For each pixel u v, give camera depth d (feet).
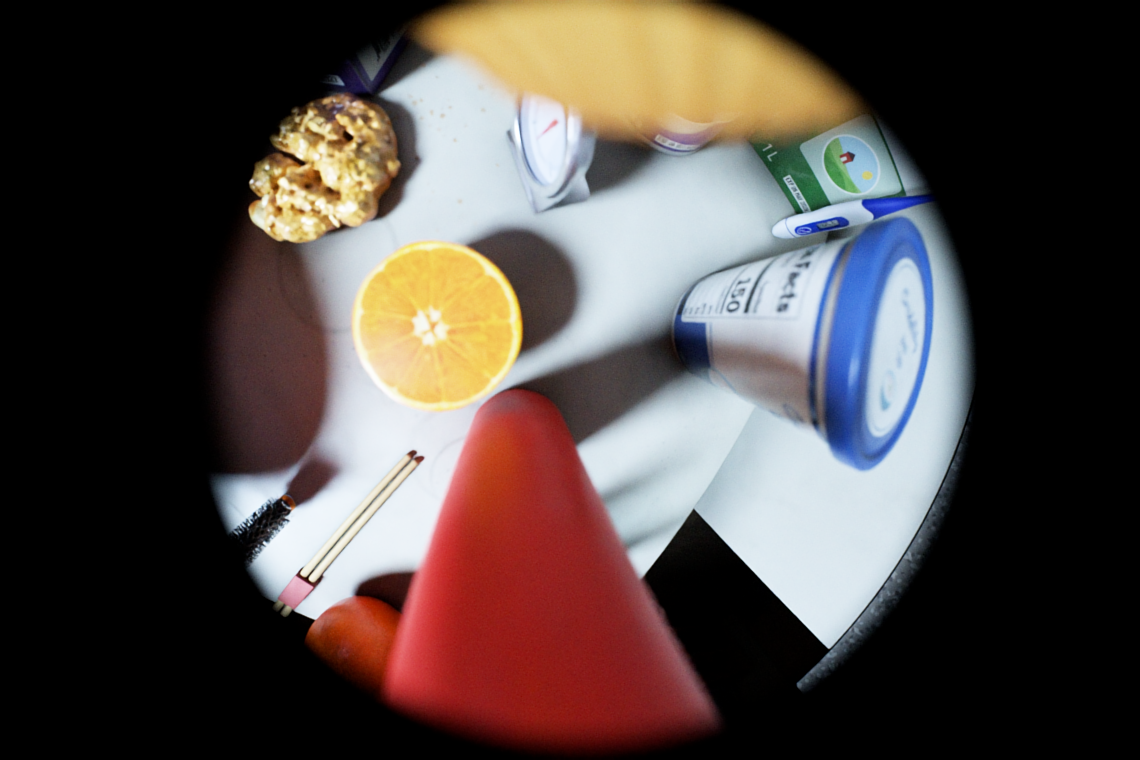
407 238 0.368
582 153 0.271
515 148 0.370
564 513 0.171
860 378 0.177
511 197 0.399
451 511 0.180
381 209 0.346
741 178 0.505
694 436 0.605
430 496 0.462
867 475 0.397
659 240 0.484
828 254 0.227
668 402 0.563
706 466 0.639
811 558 0.415
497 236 0.407
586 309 0.473
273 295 0.315
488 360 0.343
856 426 0.192
